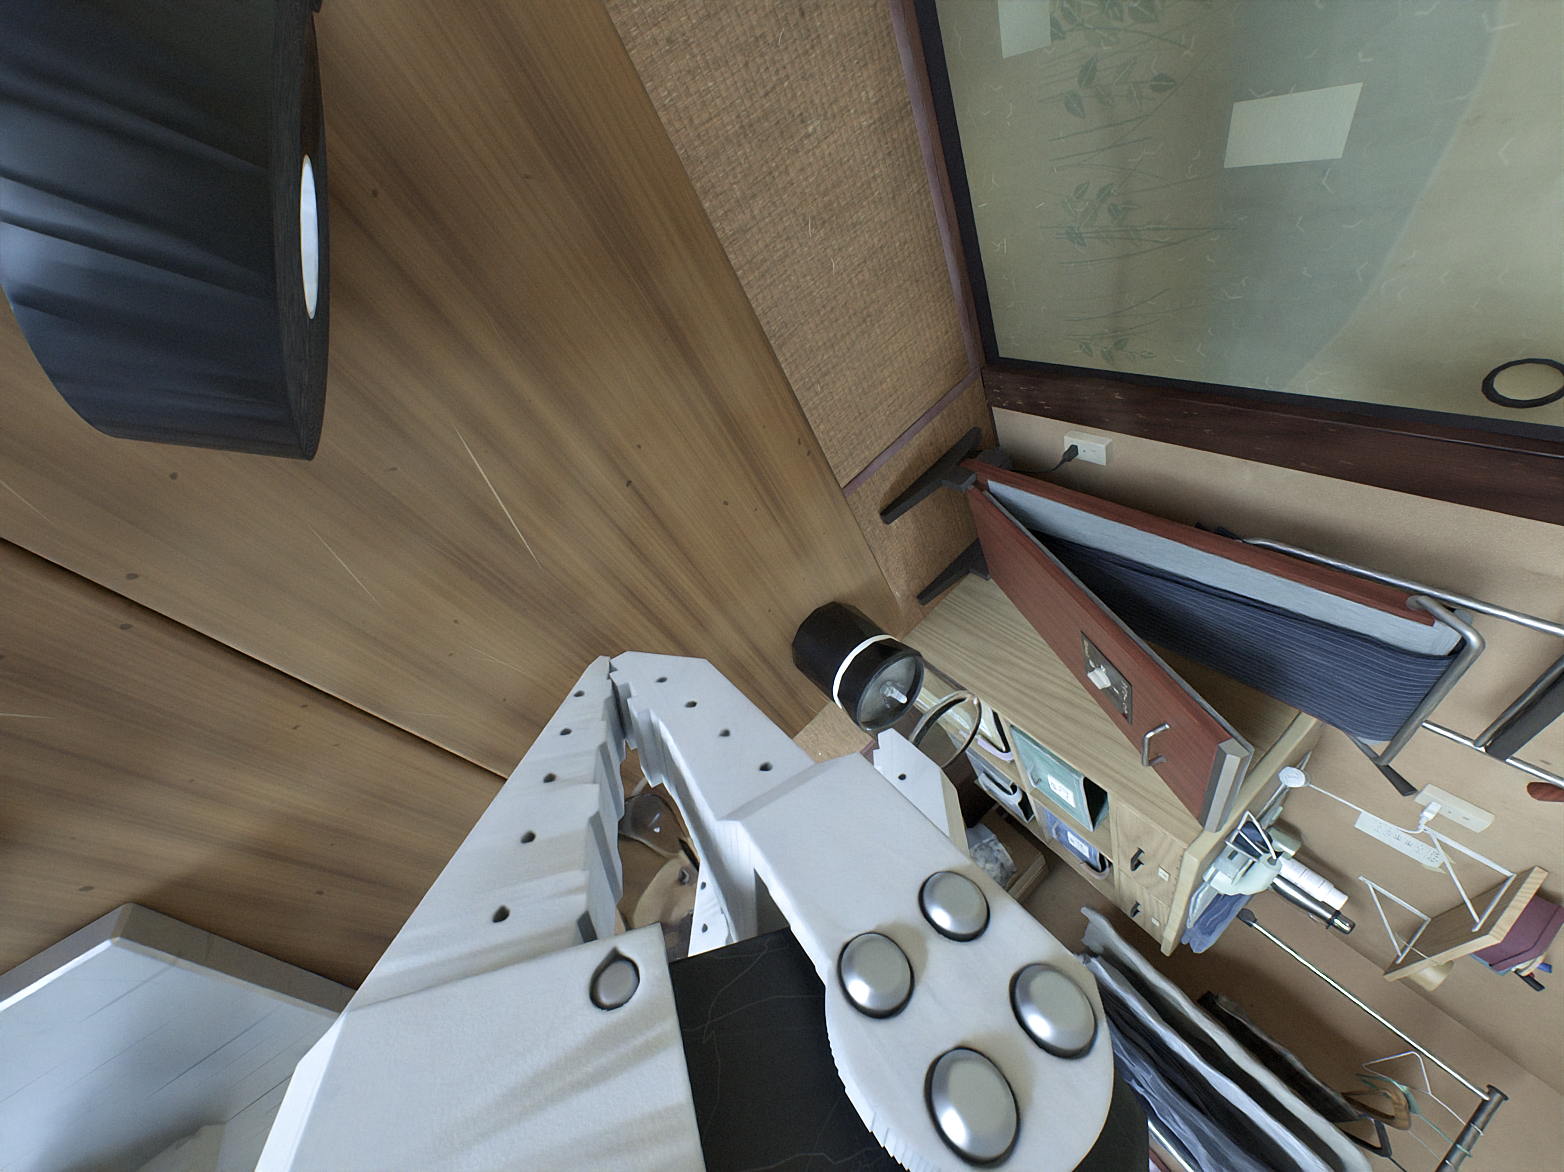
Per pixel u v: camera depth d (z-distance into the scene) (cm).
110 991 16.4
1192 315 85.3
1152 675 81.2
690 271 18.0
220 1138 20.2
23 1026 15.6
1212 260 78.1
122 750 15.3
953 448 131.6
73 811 15.3
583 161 15.3
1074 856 198.4
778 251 89.2
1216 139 68.6
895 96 88.7
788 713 30.9
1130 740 105.6
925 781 12.9
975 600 153.3
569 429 18.1
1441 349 66.5
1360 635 77.3
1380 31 53.7
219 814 17.4
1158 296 87.2
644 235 16.9
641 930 5.1
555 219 15.5
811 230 90.7
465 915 5.9
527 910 5.9
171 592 14.5
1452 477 72.7
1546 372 61.7
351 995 22.4
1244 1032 167.3
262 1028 19.7
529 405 17.2
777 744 8.0
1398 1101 138.8
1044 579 104.3
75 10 6.0
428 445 16.2
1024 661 135.5
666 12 68.6
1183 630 103.7
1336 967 188.8
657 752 9.6
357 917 21.6
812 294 95.7
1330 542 93.0
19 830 14.9
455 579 18.2
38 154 6.0
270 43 6.9
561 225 15.6
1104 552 107.3
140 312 7.1
